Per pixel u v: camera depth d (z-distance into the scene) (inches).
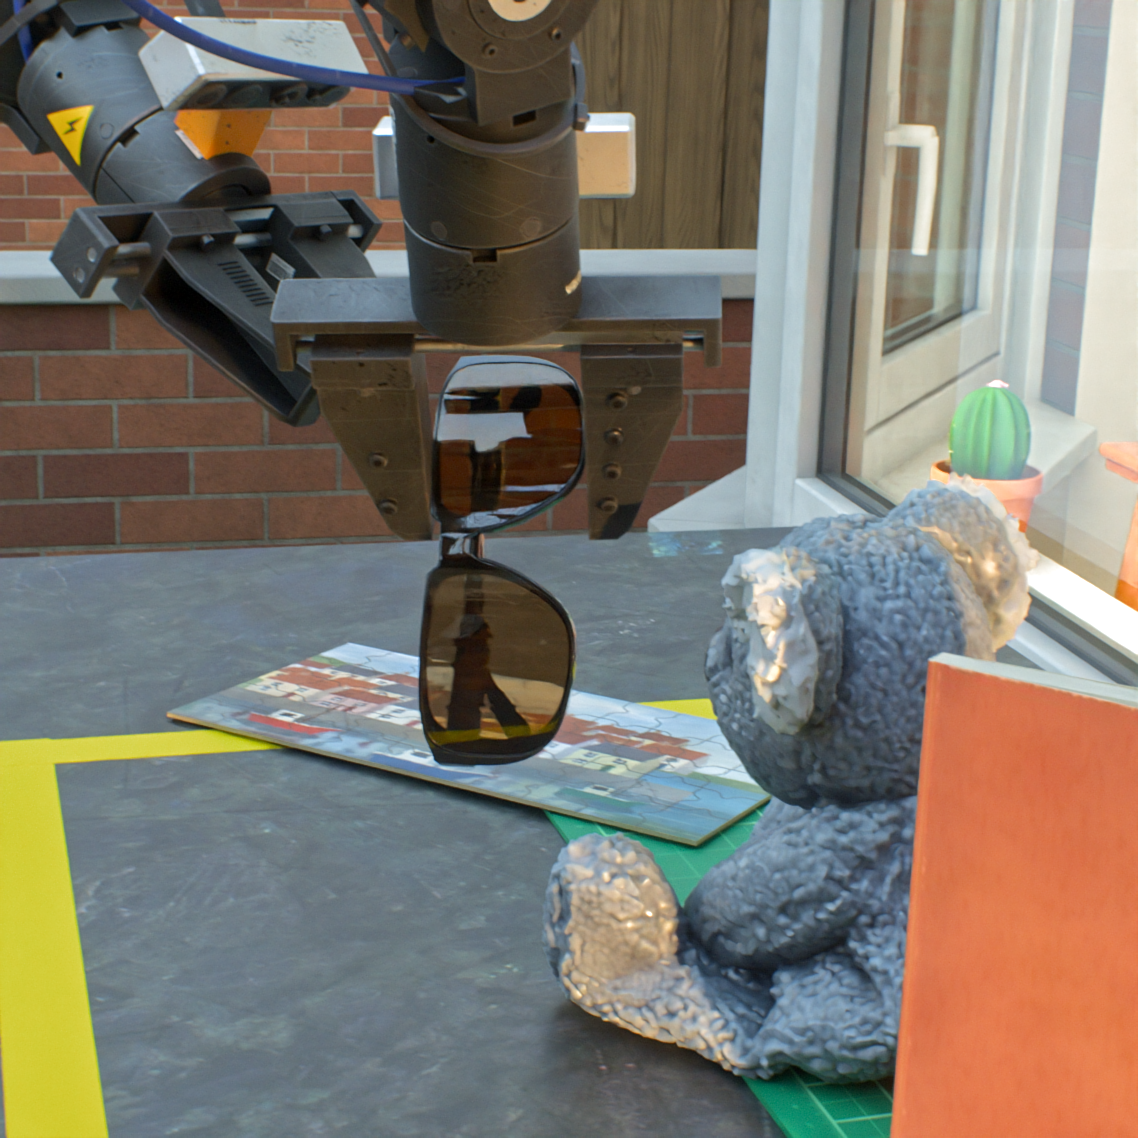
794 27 80.54
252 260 34.15
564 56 26.42
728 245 198.52
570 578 54.63
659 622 51.29
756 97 195.51
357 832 38.74
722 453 141.92
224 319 33.01
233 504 135.48
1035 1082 25.96
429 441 31.33
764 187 83.00
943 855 25.99
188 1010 32.16
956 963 26.19
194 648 48.42
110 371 131.63
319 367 29.46
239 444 134.58
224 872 36.92
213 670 47.02
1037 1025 25.78
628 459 30.55
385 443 30.56
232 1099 29.74
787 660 28.24
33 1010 32.01
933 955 26.35
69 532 133.62
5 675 46.31
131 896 35.90
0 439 131.21
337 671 46.78
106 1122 29.08
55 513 133.12
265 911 35.50
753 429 85.35
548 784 40.48
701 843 38.39
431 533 31.55
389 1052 31.13
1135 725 24.25
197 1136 28.80
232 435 134.33
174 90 31.46
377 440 30.53
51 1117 29.14
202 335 32.44
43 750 42.11
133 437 132.99
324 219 34.34
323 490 136.54
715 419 141.20
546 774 40.99
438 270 28.17
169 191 32.94
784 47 80.94
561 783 40.54
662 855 37.84
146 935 34.52
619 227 195.78
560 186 27.67
